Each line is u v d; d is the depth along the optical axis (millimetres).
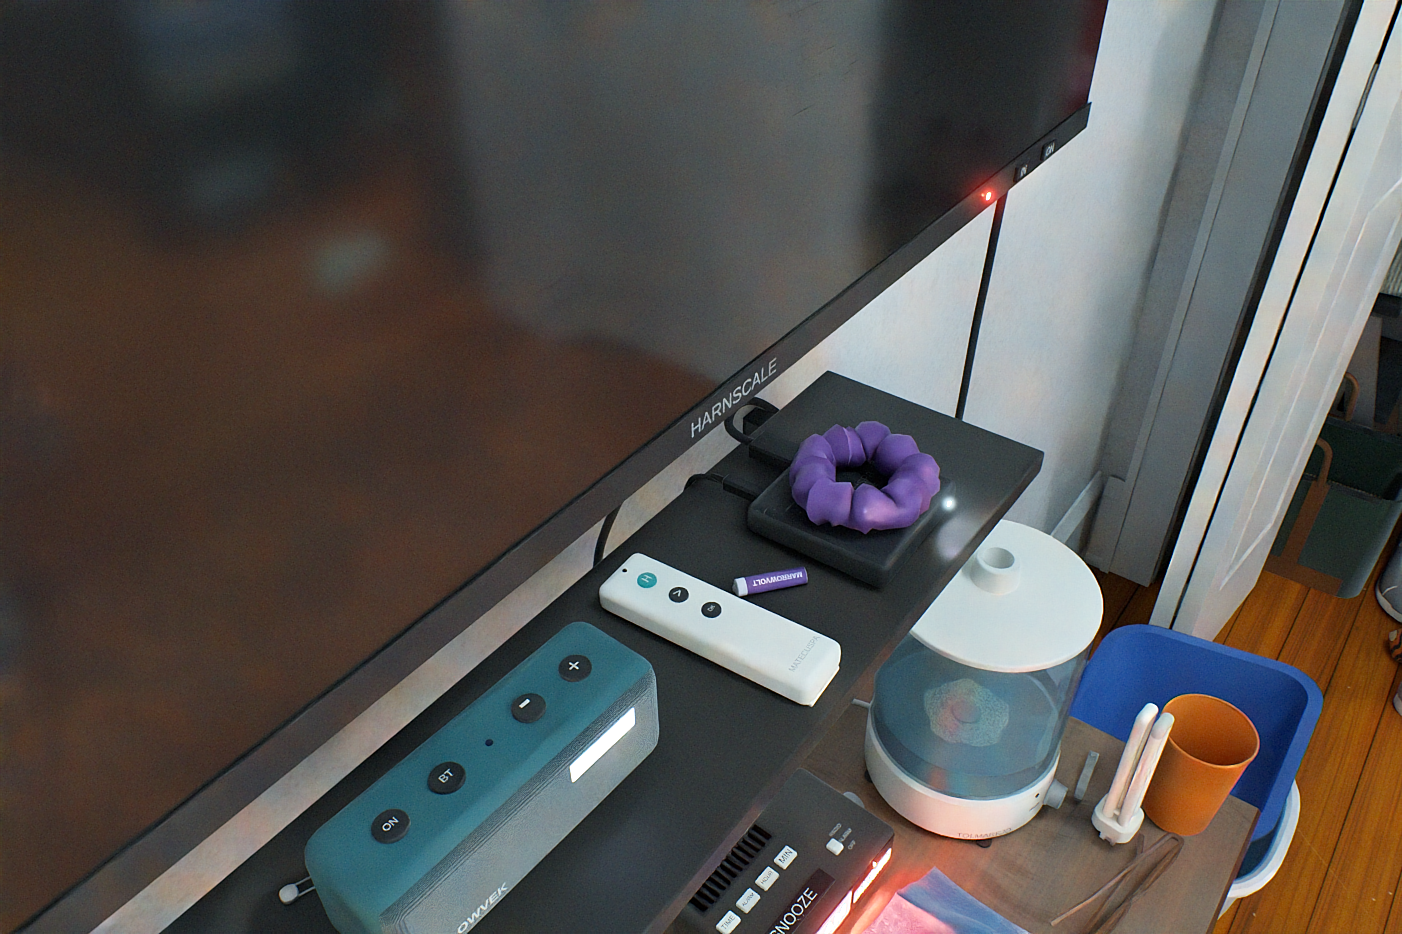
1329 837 1622
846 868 856
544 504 357
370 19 239
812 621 625
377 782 468
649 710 524
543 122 292
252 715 288
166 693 262
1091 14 595
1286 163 1520
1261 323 1387
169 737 268
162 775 271
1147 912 884
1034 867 917
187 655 263
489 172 283
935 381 1119
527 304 314
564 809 496
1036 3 529
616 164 323
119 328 219
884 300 941
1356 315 1588
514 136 286
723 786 539
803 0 369
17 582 222
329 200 247
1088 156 1249
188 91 212
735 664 587
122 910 505
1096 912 860
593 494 376
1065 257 1325
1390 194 1375
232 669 276
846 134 427
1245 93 1499
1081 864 918
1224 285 1660
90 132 201
